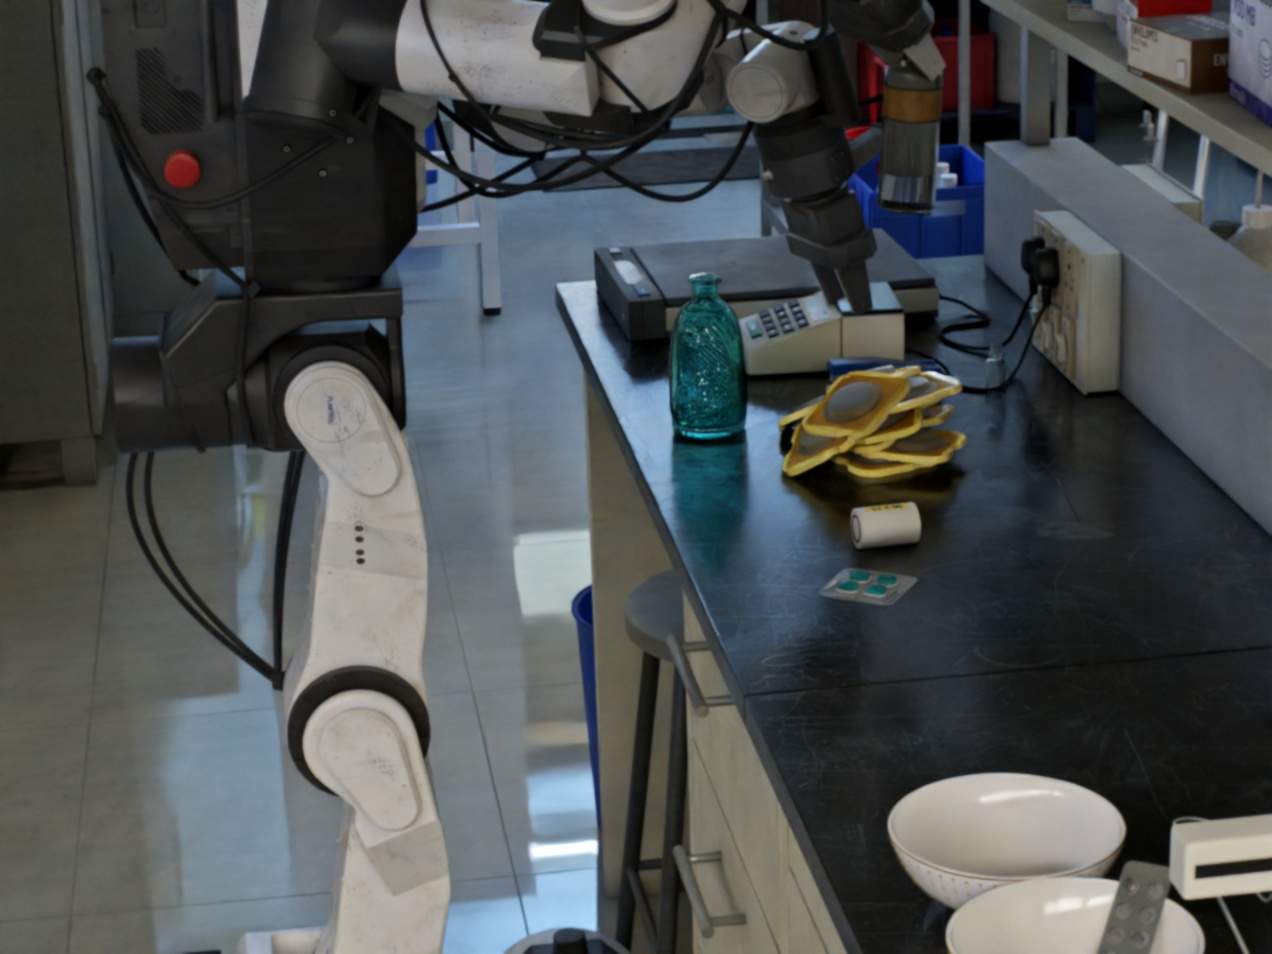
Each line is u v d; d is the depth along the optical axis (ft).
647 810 12.047
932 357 10.046
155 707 14.310
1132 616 7.748
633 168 25.833
